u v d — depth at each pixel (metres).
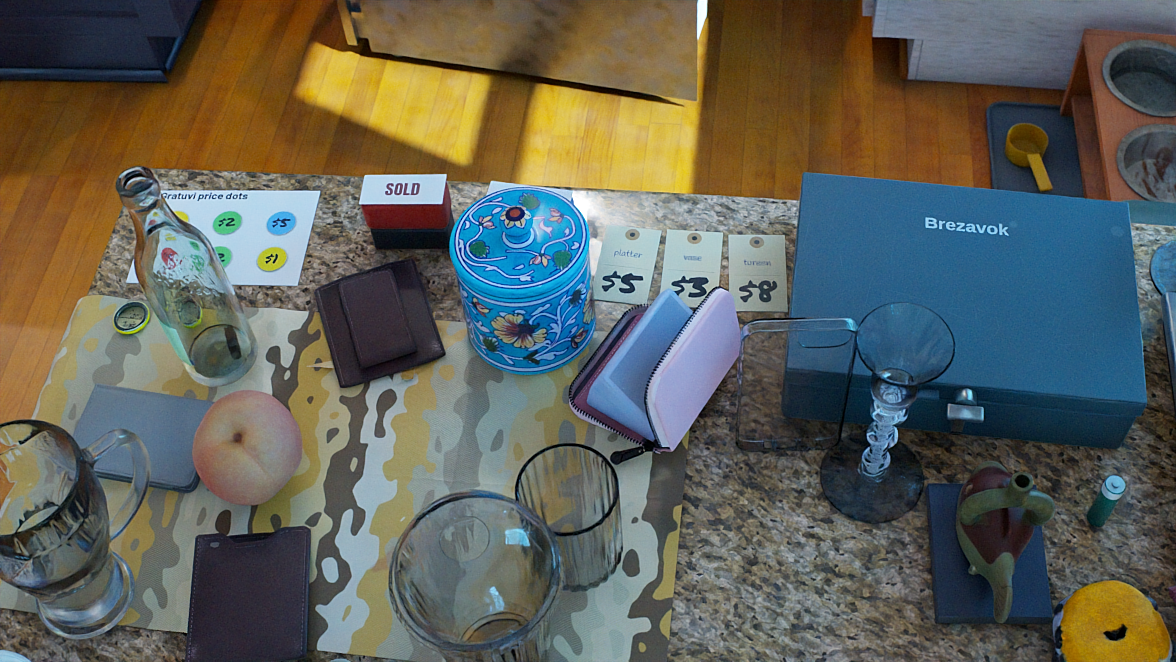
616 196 1.087
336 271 1.063
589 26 2.264
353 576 0.910
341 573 0.912
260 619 0.873
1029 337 0.905
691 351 0.904
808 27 2.468
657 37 2.240
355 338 1.001
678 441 0.933
